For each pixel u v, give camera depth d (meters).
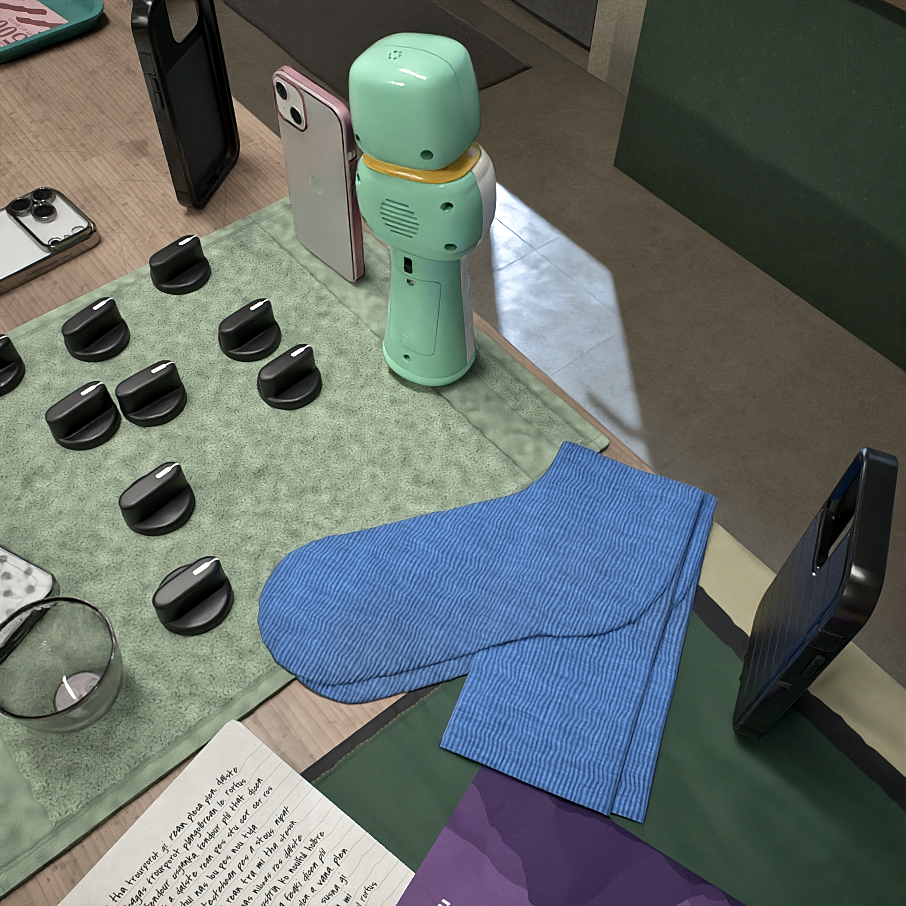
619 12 2.308
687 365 1.880
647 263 2.058
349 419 0.609
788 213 1.914
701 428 1.785
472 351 0.621
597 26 2.390
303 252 0.703
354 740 0.486
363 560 0.540
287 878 0.445
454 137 0.470
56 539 0.549
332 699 0.498
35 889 0.441
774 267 2.018
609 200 2.183
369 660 0.507
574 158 2.275
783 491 1.702
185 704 0.492
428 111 0.455
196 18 2.610
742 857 0.457
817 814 0.470
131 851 0.449
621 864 0.453
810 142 1.785
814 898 0.447
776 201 1.922
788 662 0.411
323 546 0.547
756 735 0.474
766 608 0.499
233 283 0.681
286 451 0.592
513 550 0.548
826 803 0.473
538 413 0.616
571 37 2.571
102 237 0.713
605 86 2.463
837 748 0.491
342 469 0.585
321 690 0.499
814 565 0.422
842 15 1.604
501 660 0.508
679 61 1.936
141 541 0.550
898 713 0.501
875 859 0.458
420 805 0.468
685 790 0.476
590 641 0.515
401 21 2.617
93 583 0.533
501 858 0.453
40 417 0.603
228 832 0.457
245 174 0.763
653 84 2.025
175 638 0.514
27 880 0.443
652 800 0.472
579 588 0.531
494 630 0.516
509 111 2.385
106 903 0.436
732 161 1.960
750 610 0.537
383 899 0.441
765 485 1.709
